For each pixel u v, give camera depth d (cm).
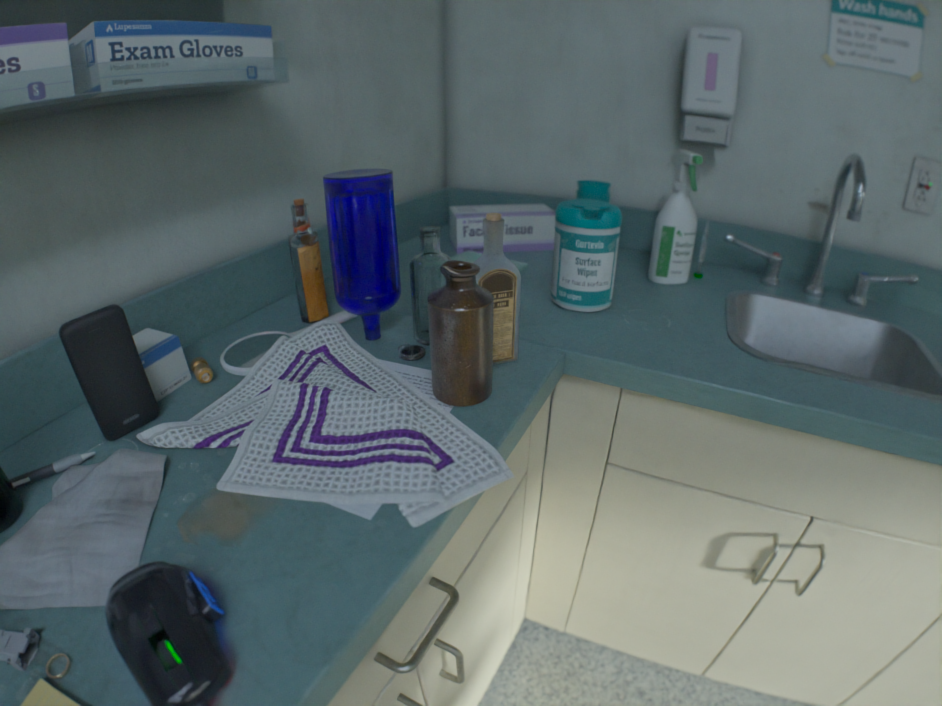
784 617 67.1
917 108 65.3
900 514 50.2
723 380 55.7
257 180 70.0
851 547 56.0
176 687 21.7
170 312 59.4
